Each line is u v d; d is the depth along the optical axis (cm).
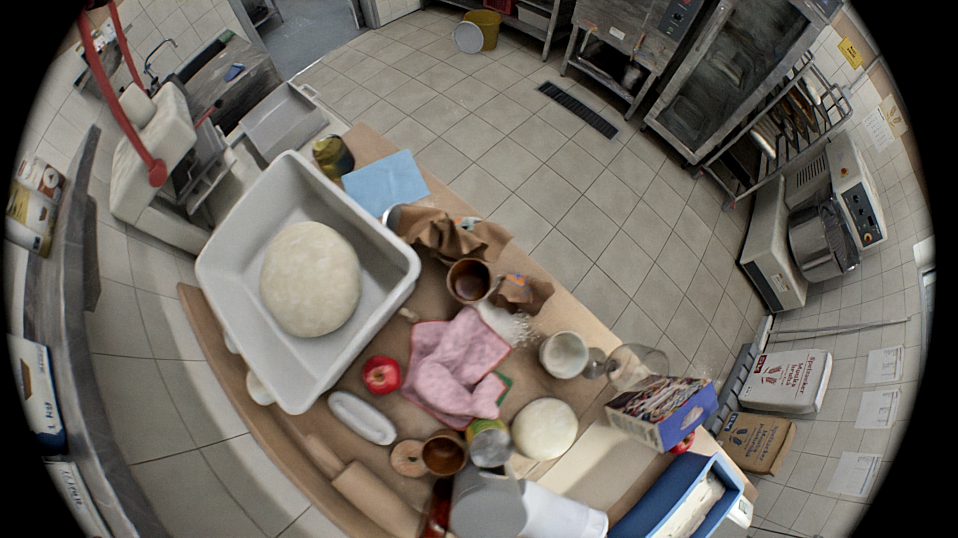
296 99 86.7
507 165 166.3
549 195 161.5
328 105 181.6
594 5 116.5
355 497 41.1
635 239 155.5
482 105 179.1
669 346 139.6
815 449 45.8
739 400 116.3
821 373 62.3
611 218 158.6
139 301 34.4
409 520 41.2
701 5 68.5
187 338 44.9
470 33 178.1
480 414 46.4
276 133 82.4
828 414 49.7
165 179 40.0
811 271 90.6
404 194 64.7
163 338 36.9
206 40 97.2
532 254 152.6
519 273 60.4
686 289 148.0
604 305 145.8
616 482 48.2
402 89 183.8
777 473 61.2
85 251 15.2
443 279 60.0
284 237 52.5
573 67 194.3
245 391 48.9
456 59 193.4
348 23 217.4
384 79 187.5
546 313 58.3
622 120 179.7
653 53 117.5
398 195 64.6
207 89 82.4
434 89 183.4
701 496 38.7
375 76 188.9
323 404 53.0
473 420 49.2
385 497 43.0
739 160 129.7
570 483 48.7
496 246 54.8
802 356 82.0
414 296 59.1
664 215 160.2
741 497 39.6
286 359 50.5
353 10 185.8
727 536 32.2
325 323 50.7
